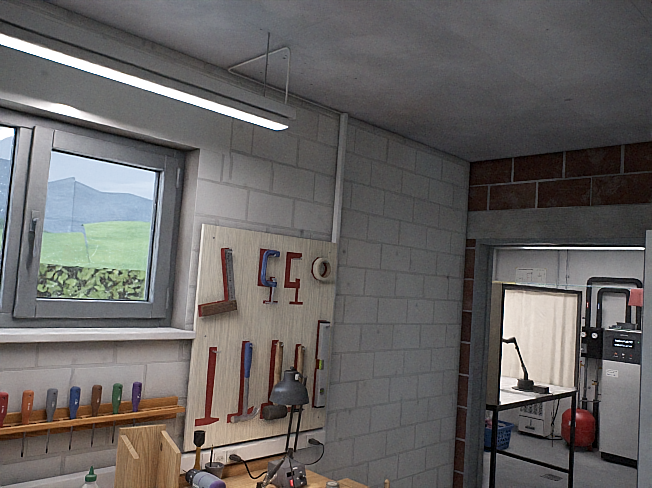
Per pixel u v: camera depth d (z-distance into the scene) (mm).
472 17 1753
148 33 2039
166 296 2243
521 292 5532
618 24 1733
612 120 2645
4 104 1821
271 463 2287
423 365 3326
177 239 2304
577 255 7174
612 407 6118
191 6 1810
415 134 3119
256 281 2414
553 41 1878
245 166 2414
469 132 3007
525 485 5157
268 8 1788
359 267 2929
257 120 1924
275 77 2392
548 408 6960
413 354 3257
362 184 2944
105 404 1969
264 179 2487
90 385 1953
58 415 1859
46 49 1425
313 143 2695
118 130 2058
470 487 3506
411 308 3242
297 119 2623
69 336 1863
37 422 1790
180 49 2164
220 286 2286
